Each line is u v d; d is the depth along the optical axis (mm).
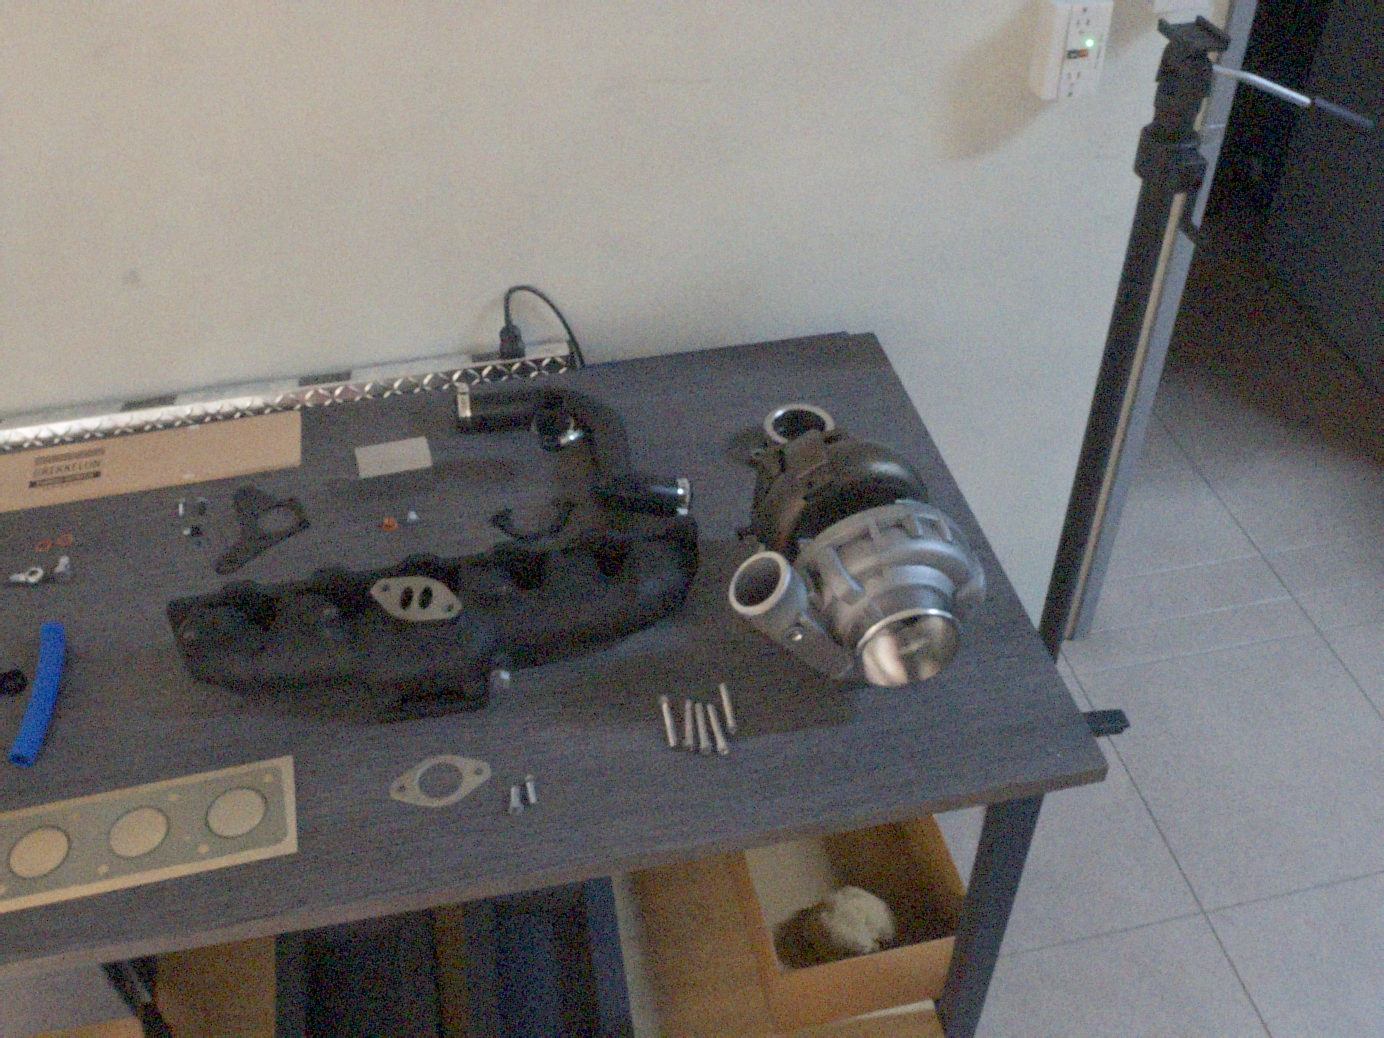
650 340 1782
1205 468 2751
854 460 1274
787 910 1766
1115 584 2502
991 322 1878
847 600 1193
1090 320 1913
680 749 1245
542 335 1742
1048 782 1216
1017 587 2280
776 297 1776
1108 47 1623
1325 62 2952
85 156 1457
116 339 1617
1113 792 2145
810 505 1278
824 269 1761
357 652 1251
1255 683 2310
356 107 1485
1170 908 1982
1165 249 1853
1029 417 2017
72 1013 1219
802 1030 1646
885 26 1548
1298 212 3143
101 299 1577
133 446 1592
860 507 1286
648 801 1201
